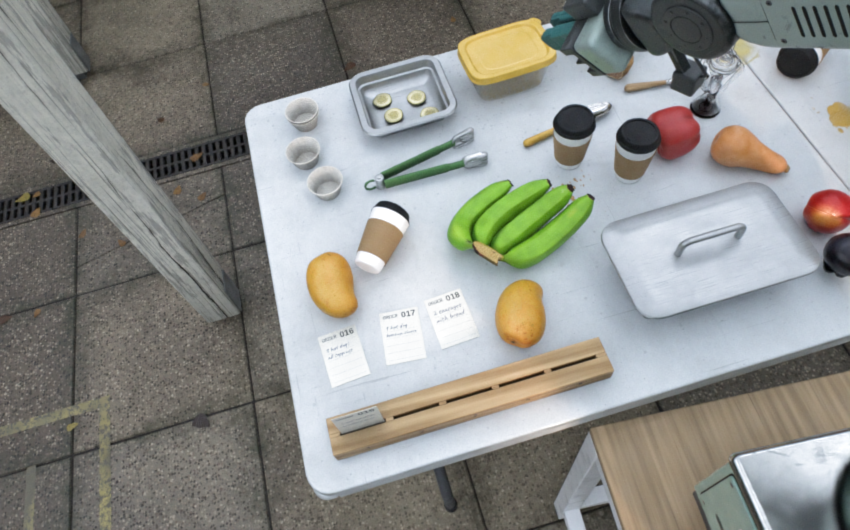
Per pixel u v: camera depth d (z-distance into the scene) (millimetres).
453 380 873
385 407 864
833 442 641
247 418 1683
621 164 1001
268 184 1133
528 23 1157
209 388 1740
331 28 2452
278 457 1620
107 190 1262
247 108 2279
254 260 1940
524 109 1152
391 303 981
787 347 874
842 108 1069
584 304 942
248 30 2503
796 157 1030
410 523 1502
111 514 1596
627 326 917
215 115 2282
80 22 2660
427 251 1022
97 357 1831
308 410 909
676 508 842
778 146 1045
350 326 968
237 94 2322
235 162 2158
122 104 2367
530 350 916
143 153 2226
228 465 1625
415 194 1083
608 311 932
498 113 1154
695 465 867
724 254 881
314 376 935
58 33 2256
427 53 2315
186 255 1505
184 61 2451
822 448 640
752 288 854
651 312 853
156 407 1730
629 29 563
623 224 928
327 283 946
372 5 2490
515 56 1123
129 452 1673
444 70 1227
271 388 1719
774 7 422
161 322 1865
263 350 1780
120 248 2025
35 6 2155
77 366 1823
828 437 645
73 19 2673
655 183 1037
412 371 921
